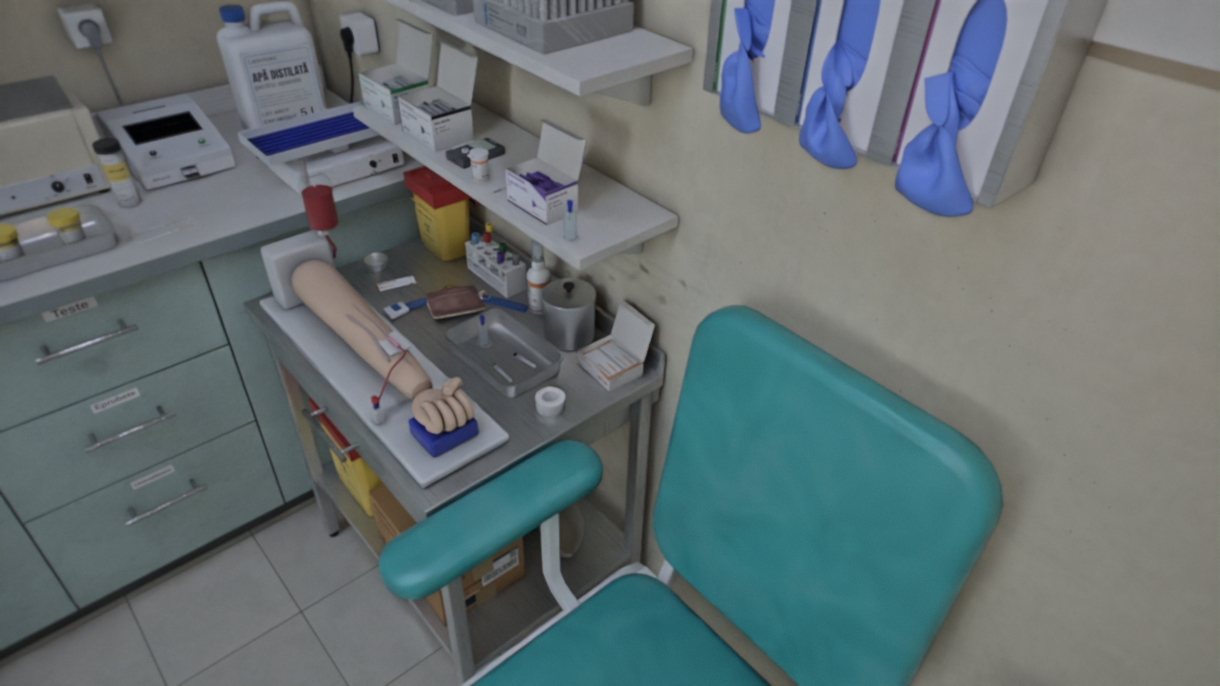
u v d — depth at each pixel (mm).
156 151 1741
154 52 1924
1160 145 761
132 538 1847
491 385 1487
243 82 1842
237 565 2067
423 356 1520
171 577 2036
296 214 1682
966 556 968
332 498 1944
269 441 1964
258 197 1731
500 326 1623
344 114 1865
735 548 1255
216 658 1871
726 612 1327
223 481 1933
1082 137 808
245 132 1744
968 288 968
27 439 1584
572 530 1872
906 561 1024
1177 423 849
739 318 1136
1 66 1754
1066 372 918
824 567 1126
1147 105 756
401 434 1358
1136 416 878
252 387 1857
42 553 1744
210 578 2036
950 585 995
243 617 1953
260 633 1921
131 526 1830
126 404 1679
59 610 1816
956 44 797
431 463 1309
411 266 1791
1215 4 691
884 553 1044
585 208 1326
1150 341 836
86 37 1786
